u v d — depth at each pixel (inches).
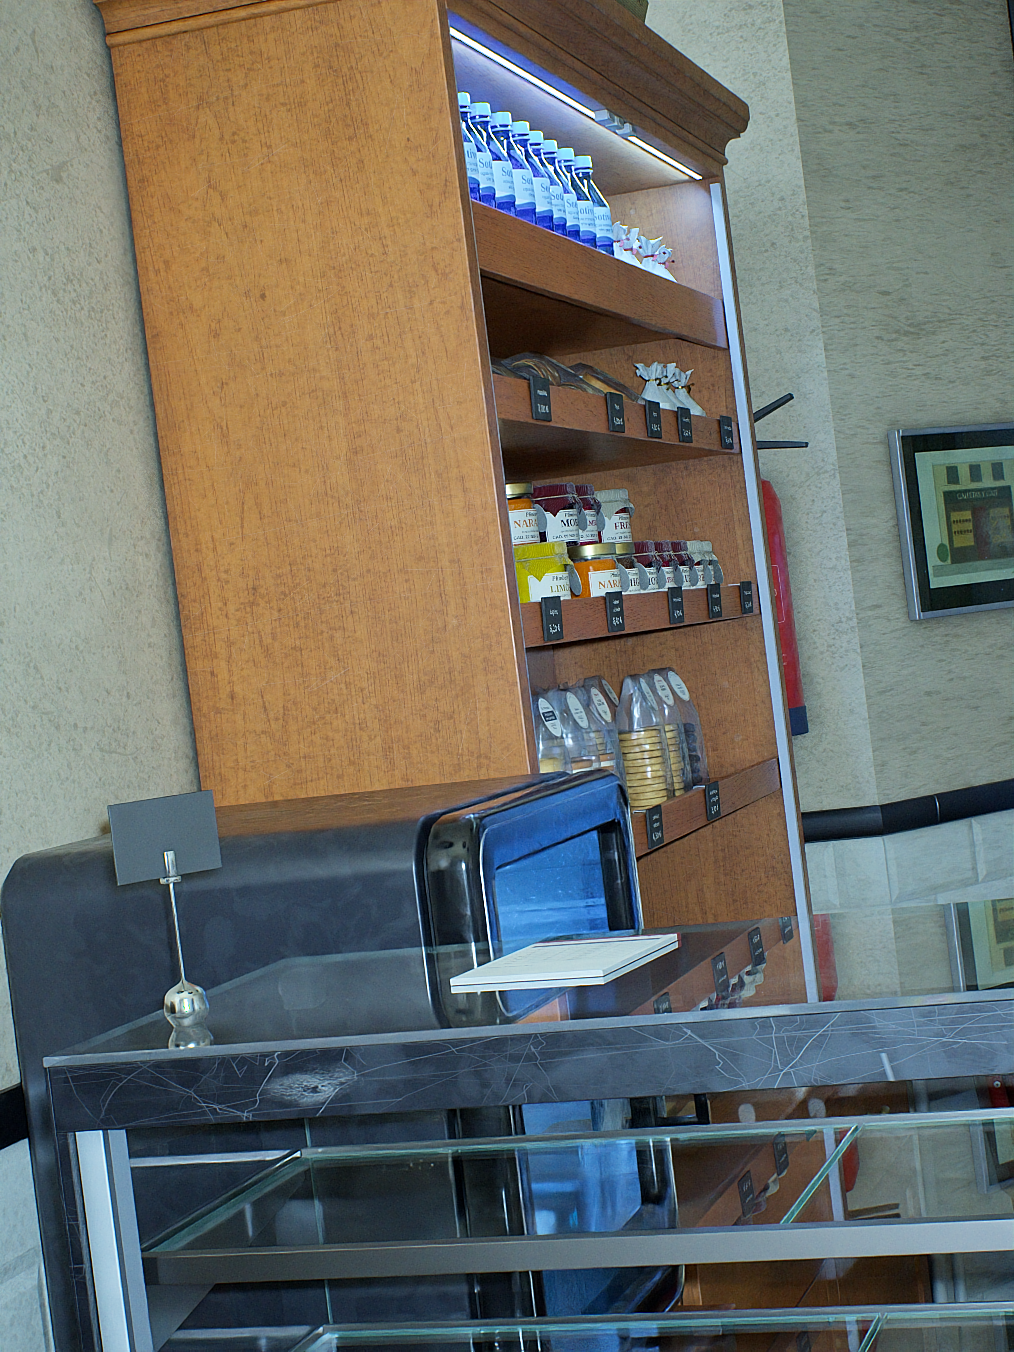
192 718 100.59
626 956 64.05
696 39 153.19
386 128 96.38
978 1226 55.25
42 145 93.67
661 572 127.41
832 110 153.55
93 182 97.42
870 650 152.64
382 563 97.33
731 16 152.47
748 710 143.07
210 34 98.36
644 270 125.01
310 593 98.29
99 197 97.78
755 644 142.76
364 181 96.76
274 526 98.60
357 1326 72.24
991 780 158.50
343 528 97.74
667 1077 55.33
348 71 96.73
